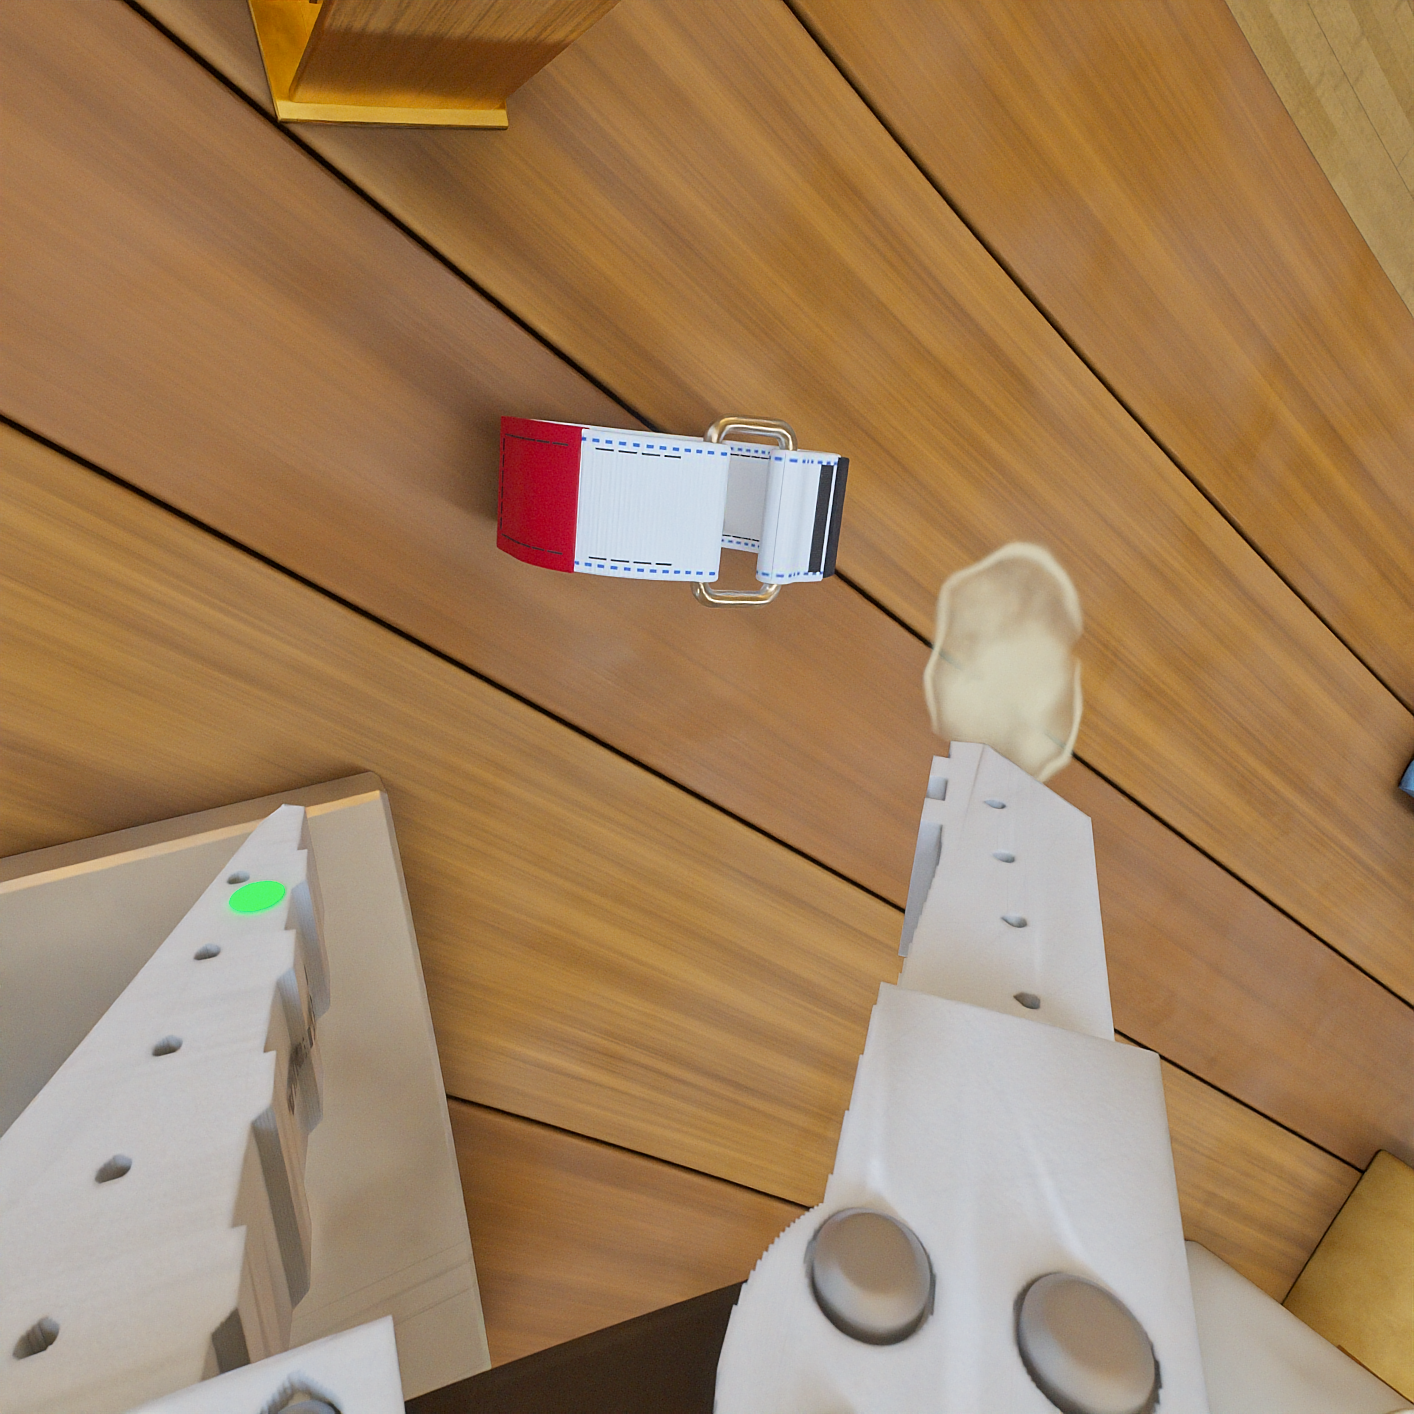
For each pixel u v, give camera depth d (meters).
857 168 0.248
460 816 0.248
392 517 0.223
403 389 0.217
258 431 0.208
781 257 0.245
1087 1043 0.066
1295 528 0.350
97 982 0.208
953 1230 0.055
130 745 0.213
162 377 0.199
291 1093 0.085
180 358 0.200
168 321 0.197
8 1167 0.069
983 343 0.276
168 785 0.218
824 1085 0.325
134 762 0.214
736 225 0.239
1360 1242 0.467
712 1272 0.325
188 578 0.209
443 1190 0.256
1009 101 0.261
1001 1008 0.081
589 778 0.260
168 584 0.208
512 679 0.244
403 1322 0.261
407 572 0.227
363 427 0.216
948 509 0.286
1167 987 0.388
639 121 0.224
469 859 0.252
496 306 0.222
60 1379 0.058
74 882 0.202
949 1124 0.060
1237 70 0.288
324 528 0.218
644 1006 0.287
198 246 0.197
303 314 0.206
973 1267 0.053
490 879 0.256
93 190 0.189
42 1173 0.069
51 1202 0.067
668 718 0.266
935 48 0.249
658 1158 0.307
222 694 0.218
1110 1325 0.050
